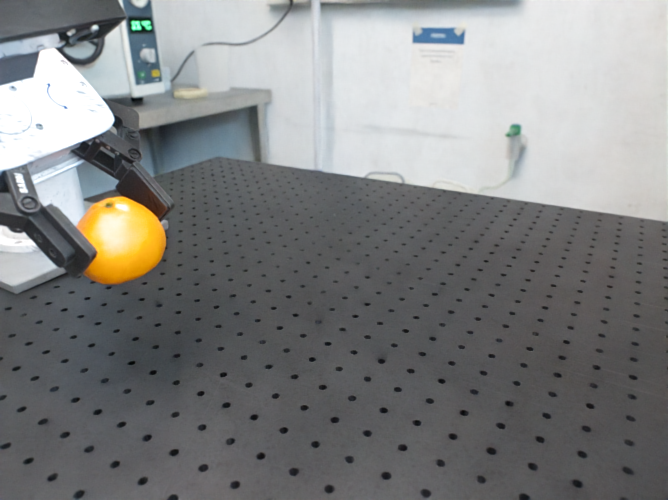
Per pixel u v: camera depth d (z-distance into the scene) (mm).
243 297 503
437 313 471
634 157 1229
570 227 662
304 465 311
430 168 1510
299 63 1612
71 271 313
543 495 290
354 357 411
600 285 517
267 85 1705
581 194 1320
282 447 325
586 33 1189
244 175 908
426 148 1494
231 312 478
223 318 468
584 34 1192
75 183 614
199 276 547
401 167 1558
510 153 1302
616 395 366
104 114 343
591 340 429
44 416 353
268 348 424
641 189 1246
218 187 843
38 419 351
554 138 1306
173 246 621
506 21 1266
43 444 330
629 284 518
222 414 353
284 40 1610
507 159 1386
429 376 388
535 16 1230
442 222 684
